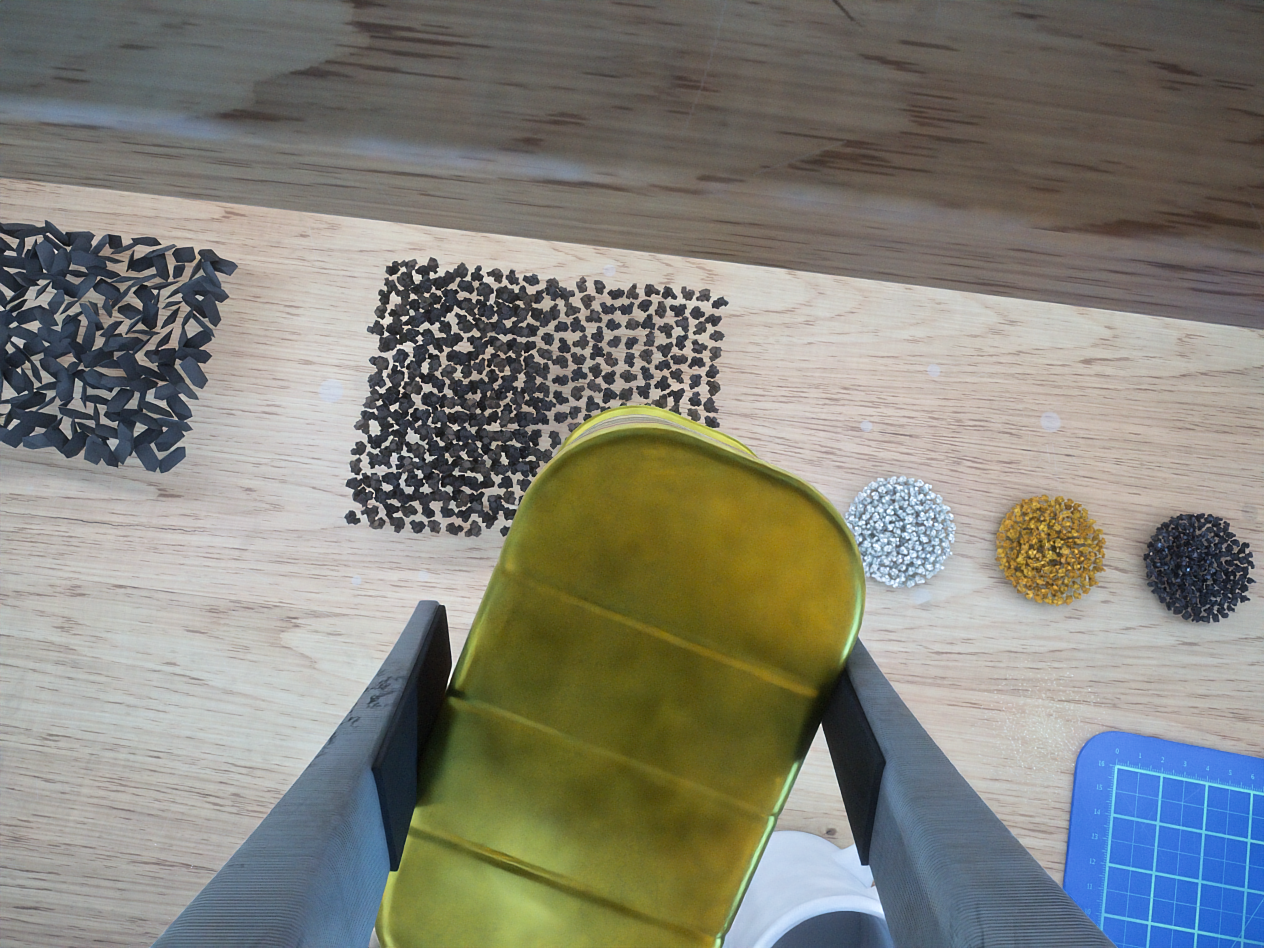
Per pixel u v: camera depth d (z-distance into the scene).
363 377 0.480
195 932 0.081
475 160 0.116
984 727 0.450
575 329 0.429
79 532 0.460
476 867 0.124
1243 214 0.116
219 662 0.449
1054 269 0.124
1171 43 0.121
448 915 0.124
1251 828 0.440
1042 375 0.489
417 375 0.419
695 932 0.125
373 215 0.134
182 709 0.443
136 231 0.495
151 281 0.489
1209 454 0.482
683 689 0.122
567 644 0.121
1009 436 0.482
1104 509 0.475
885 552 0.457
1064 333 0.494
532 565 0.120
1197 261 0.117
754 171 0.115
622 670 0.121
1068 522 0.458
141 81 0.116
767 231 0.124
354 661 0.450
